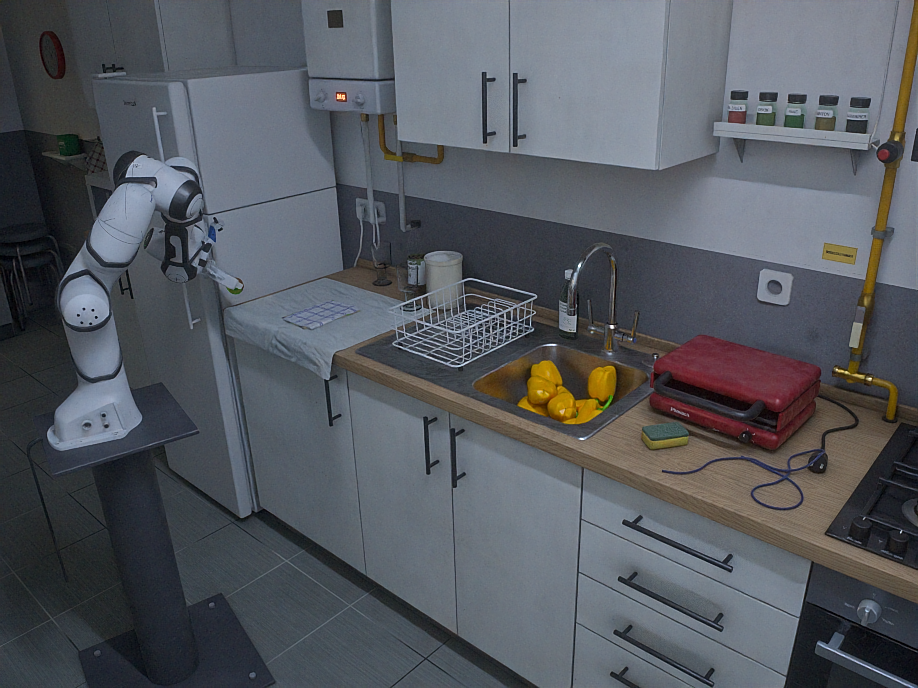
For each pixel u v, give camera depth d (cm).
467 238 249.7
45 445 181.4
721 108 178.9
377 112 228.2
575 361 212.8
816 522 137.9
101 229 171.0
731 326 196.3
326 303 249.5
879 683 127.6
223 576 262.9
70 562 271.0
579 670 189.2
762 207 181.0
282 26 279.0
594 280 220.9
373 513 231.0
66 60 411.3
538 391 199.0
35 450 344.5
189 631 218.5
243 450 280.7
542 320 233.3
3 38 463.2
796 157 172.0
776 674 148.9
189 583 259.8
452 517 204.7
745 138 169.6
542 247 230.0
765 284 185.7
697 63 164.6
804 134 160.7
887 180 156.2
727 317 196.2
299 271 277.6
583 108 169.2
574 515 173.2
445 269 238.4
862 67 157.0
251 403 261.9
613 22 157.8
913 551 128.4
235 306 251.7
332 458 237.0
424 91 199.5
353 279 274.8
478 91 187.5
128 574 201.3
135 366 365.8
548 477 175.0
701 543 151.5
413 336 225.2
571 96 170.3
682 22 155.4
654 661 170.6
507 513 188.8
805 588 138.6
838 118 163.4
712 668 159.4
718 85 174.8
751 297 190.1
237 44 301.0
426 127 203.0
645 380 198.1
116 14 295.6
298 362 226.7
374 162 268.5
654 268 206.3
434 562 217.2
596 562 173.2
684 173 191.7
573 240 221.5
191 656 220.0
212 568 266.9
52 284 524.4
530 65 175.0
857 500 142.6
